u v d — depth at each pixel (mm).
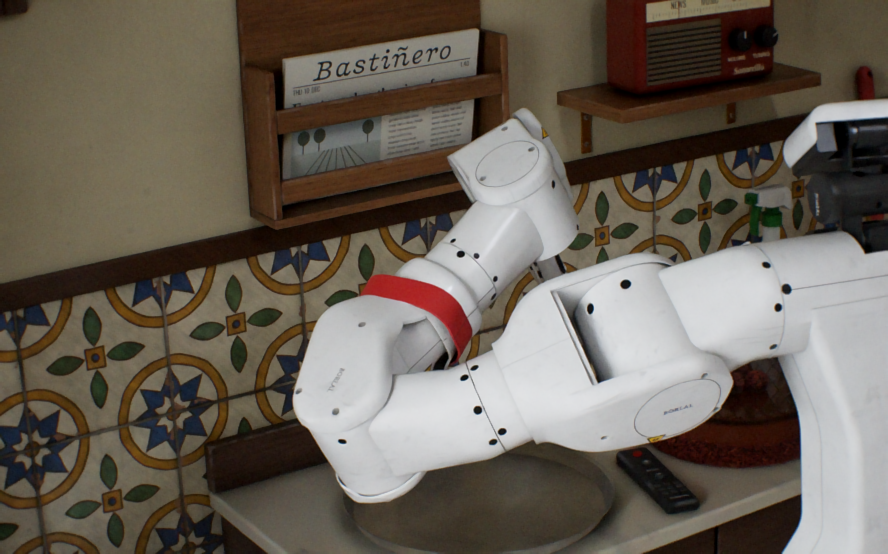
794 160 1599
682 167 2658
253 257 2292
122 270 2179
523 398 1492
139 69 2134
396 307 1601
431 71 2306
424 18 2325
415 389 1528
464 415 1502
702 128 2660
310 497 2310
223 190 2242
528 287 2554
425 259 1644
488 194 1657
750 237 2775
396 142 2324
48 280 2126
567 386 1477
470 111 2371
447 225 2447
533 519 2220
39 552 2227
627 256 1546
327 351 1571
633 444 1534
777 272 1509
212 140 2215
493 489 2307
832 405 1555
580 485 2308
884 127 1547
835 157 1572
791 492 2301
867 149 1580
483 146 1712
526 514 2234
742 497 2261
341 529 2220
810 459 1633
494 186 1658
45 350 2161
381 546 2172
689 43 2436
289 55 2230
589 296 1547
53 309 2153
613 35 2441
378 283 1634
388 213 2375
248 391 2340
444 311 1608
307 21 2231
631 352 1497
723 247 2747
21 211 2096
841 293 1521
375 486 1574
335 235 2338
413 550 2121
